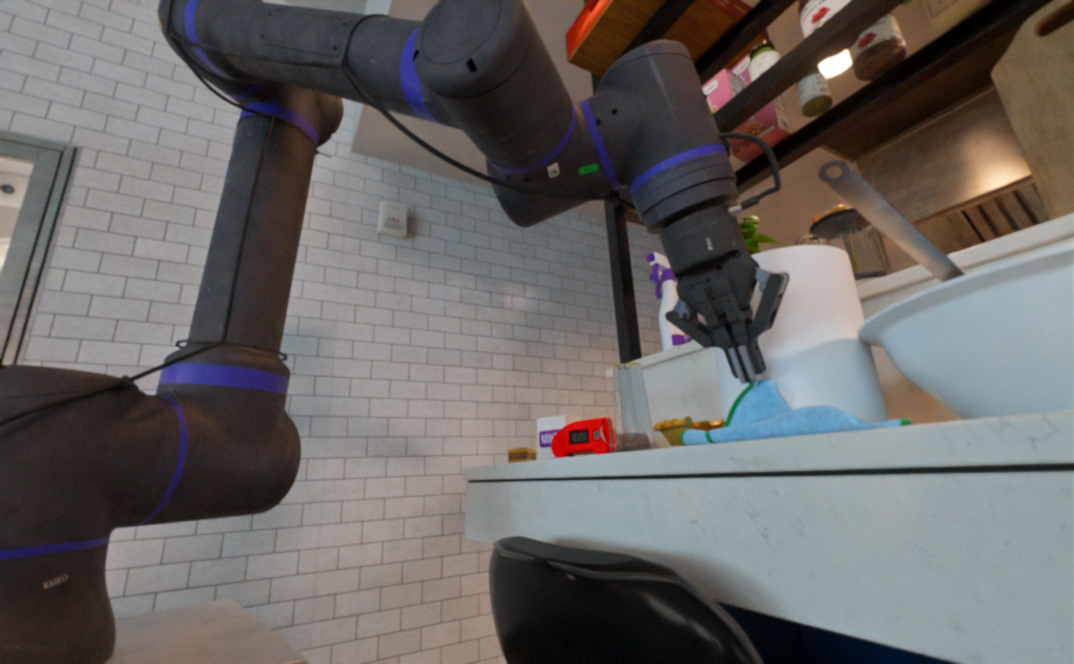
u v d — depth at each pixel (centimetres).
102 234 162.3
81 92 171.1
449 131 206.5
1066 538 22.9
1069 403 31.3
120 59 180.3
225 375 61.6
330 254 198.5
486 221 242.4
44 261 152.9
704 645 31.2
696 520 42.2
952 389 37.7
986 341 33.1
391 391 194.9
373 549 175.6
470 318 222.1
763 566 36.2
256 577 156.6
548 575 42.6
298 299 187.4
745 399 47.2
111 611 48.9
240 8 56.9
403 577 177.9
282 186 72.4
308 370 181.9
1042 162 61.5
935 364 37.3
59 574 43.8
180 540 150.0
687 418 57.9
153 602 143.0
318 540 168.0
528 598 44.7
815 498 33.4
